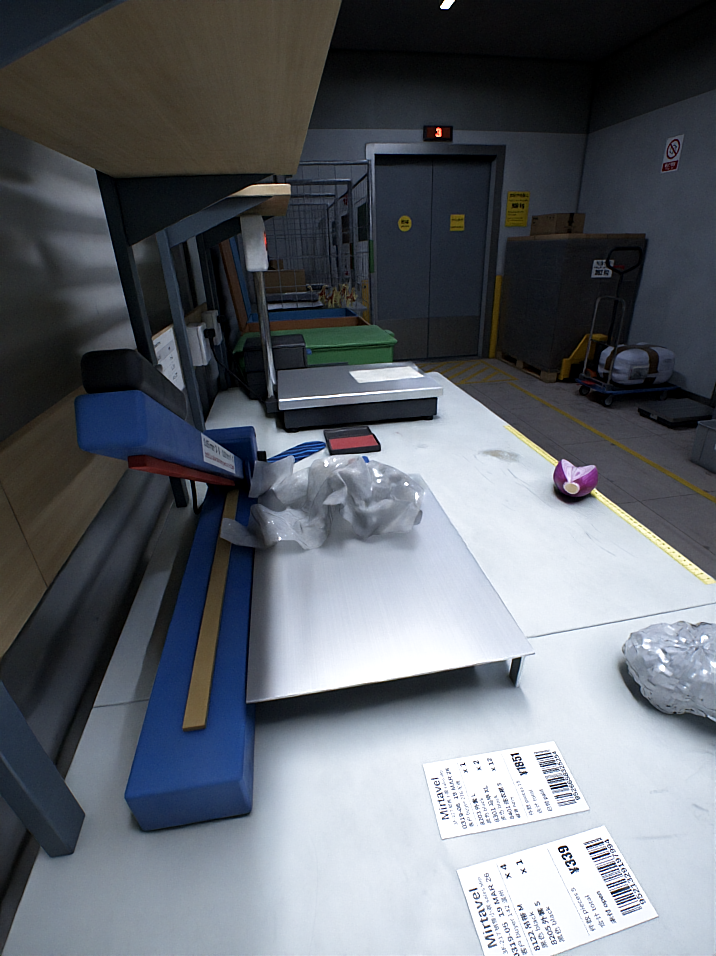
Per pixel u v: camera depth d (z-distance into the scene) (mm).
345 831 336
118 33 203
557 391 4231
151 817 324
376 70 4080
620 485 2561
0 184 477
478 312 5414
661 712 412
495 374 4845
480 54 4140
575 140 4623
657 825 329
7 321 485
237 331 2913
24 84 252
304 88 291
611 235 3942
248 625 456
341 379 1184
